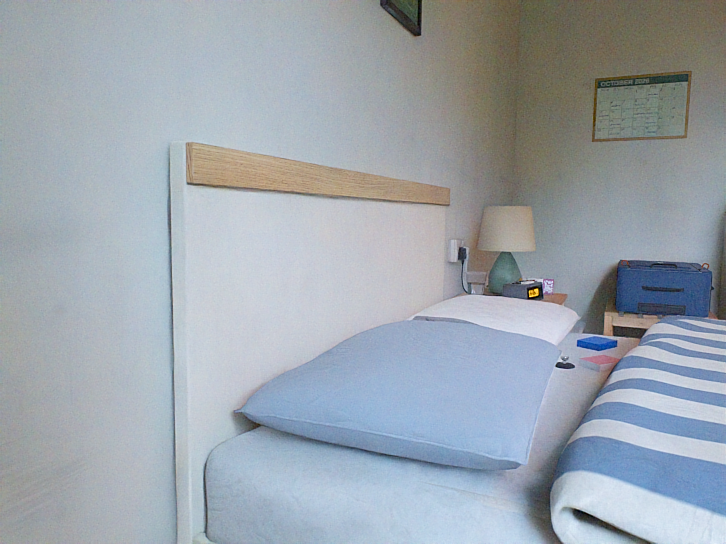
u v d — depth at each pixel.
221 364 0.875
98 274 0.719
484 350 0.954
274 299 0.999
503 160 2.975
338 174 1.160
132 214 0.763
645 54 2.933
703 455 0.635
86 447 0.717
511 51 3.007
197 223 0.808
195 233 0.806
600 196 3.083
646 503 0.568
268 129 1.037
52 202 0.656
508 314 1.396
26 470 0.645
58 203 0.663
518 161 3.255
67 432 0.691
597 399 0.890
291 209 1.033
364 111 1.403
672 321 1.416
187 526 0.835
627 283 2.498
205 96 0.880
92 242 0.708
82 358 0.704
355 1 1.326
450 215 2.138
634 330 3.067
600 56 3.025
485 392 0.776
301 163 1.027
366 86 1.406
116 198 0.738
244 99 0.968
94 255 0.712
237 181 0.862
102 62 0.707
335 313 1.215
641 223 3.008
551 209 3.199
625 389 0.877
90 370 0.716
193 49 0.850
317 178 1.083
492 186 2.770
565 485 0.607
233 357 0.901
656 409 0.789
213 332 0.854
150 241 0.794
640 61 2.946
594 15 3.021
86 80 0.688
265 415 0.808
